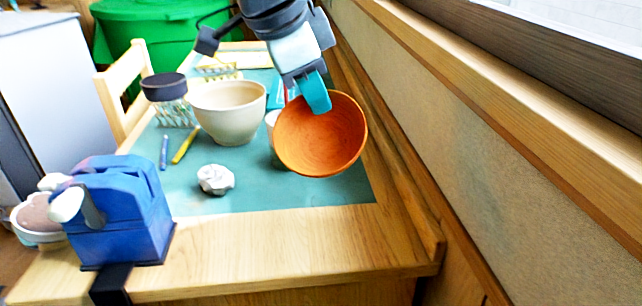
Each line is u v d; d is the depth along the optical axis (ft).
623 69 0.801
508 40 1.209
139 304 1.636
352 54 3.408
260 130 2.680
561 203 0.869
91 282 1.514
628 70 0.789
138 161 1.523
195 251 1.658
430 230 1.578
